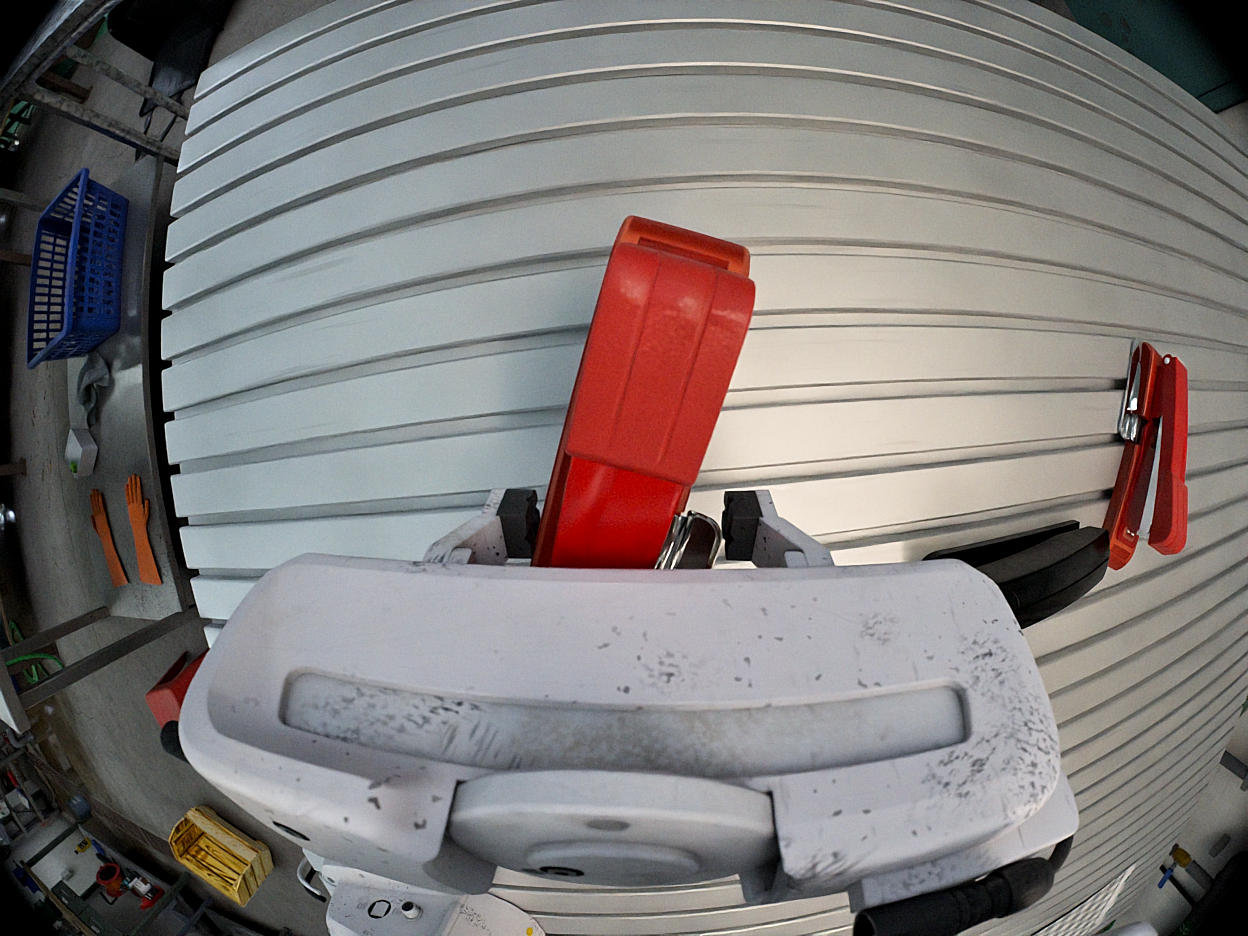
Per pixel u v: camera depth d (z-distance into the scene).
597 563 0.131
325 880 0.310
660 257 0.104
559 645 0.097
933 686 0.084
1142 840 0.300
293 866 1.361
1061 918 0.315
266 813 0.060
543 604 0.106
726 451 0.256
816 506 0.257
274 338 0.256
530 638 0.098
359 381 0.258
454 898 0.288
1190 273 0.217
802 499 0.257
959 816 0.058
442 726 0.082
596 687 0.088
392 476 0.264
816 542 0.133
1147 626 0.259
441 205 0.244
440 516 0.265
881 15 0.213
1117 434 0.254
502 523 0.151
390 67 0.231
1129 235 0.228
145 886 1.295
